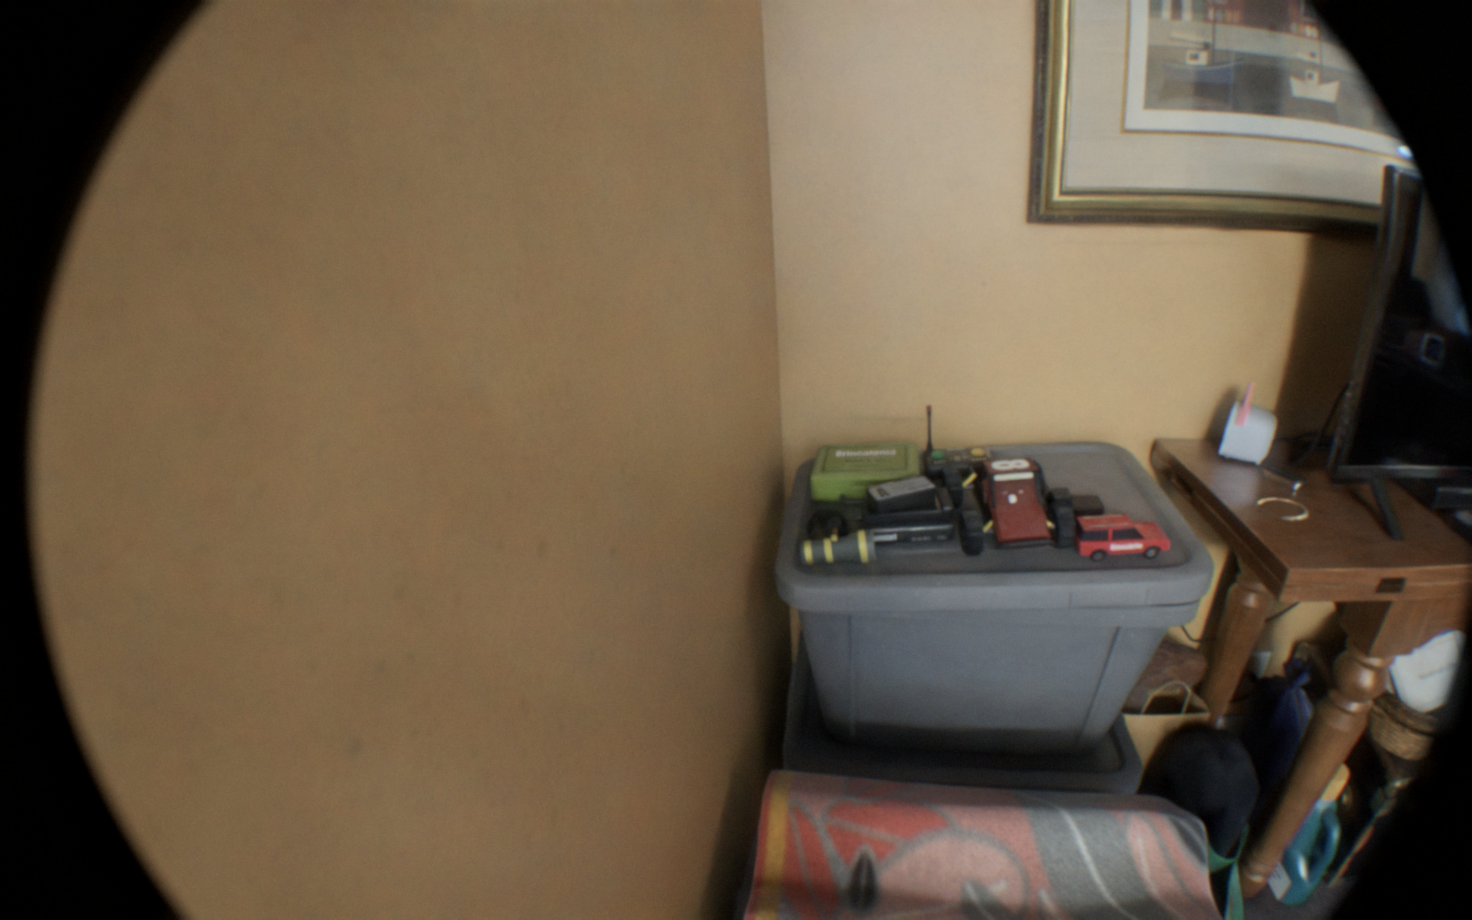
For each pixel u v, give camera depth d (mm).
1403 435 754
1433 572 668
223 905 139
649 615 488
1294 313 987
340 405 193
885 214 1046
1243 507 849
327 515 188
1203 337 1035
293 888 165
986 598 795
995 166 986
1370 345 717
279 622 169
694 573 616
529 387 309
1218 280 992
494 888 274
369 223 201
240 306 155
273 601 168
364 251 199
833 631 897
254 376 161
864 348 1146
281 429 170
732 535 790
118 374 122
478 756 267
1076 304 1053
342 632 193
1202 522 1172
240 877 147
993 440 1178
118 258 119
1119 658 839
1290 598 719
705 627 662
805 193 1053
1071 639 834
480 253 265
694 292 601
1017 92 935
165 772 130
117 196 116
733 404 784
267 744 163
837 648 914
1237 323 1014
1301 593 714
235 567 155
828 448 1109
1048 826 662
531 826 310
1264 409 969
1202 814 984
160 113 123
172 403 137
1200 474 955
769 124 1017
